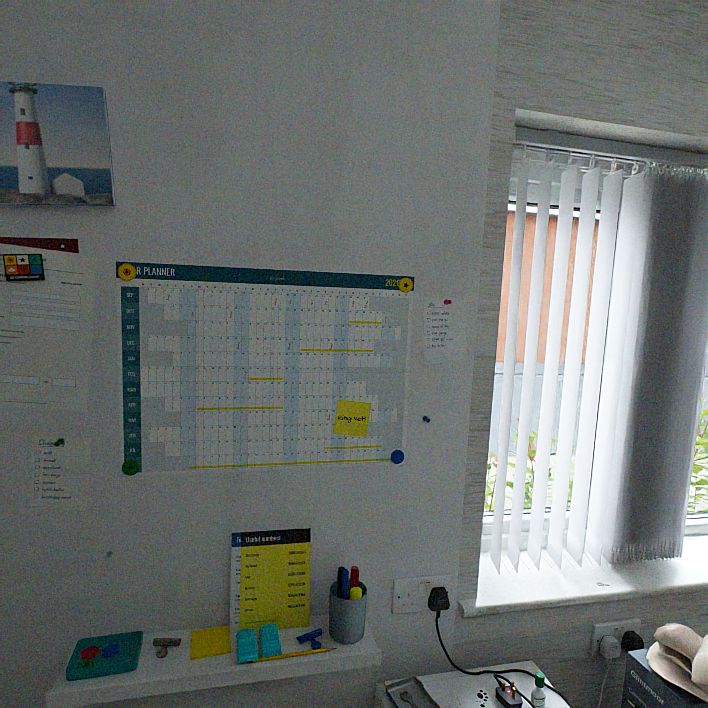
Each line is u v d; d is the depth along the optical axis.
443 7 0.960
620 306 1.256
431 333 1.037
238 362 0.951
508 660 1.186
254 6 0.882
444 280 1.029
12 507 0.890
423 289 1.021
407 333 1.024
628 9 1.051
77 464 0.906
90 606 0.943
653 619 1.277
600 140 1.163
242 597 0.988
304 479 1.011
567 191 1.186
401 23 0.945
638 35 1.064
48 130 0.816
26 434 0.880
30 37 0.809
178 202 0.892
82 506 0.913
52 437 0.891
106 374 0.899
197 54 0.870
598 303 1.251
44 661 0.935
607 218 1.225
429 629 1.124
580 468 1.307
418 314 1.025
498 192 1.033
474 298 1.050
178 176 0.887
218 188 0.905
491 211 1.035
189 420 0.943
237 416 0.963
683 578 1.274
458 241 1.026
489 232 1.040
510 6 0.991
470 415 1.082
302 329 0.972
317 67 0.919
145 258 0.891
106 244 0.873
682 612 1.297
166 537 0.960
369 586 1.075
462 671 1.088
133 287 0.891
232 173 0.907
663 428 1.290
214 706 1.026
